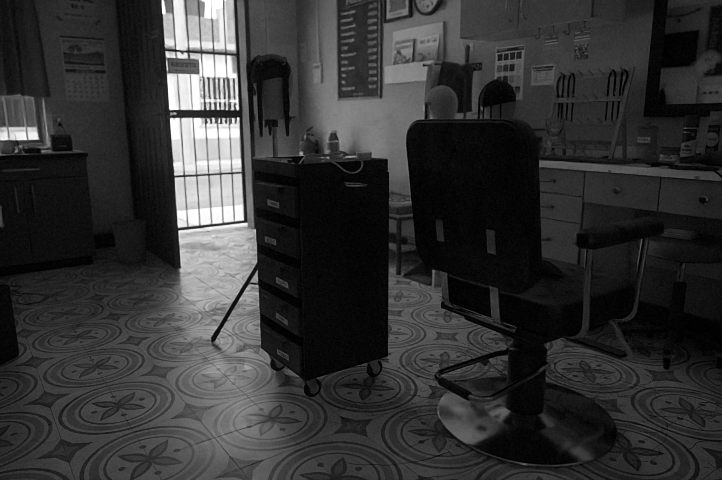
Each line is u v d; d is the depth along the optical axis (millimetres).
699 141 2477
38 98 4126
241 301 3160
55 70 4111
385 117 4249
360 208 1998
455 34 3570
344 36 4537
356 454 1712
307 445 1760
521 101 3222
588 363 2340
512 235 1456
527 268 1443
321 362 2012
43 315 2946
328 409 1979
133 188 4503
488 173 1467
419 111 3932
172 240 3797
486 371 2271
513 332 1616
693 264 2543
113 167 4446
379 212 2049
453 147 1547
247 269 3834
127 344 2560
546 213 2652
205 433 1830
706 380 2184
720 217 2042
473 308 1770
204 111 4975
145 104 3974
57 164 3723
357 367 2312
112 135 4403
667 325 2380
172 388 2139
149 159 4030
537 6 2748
